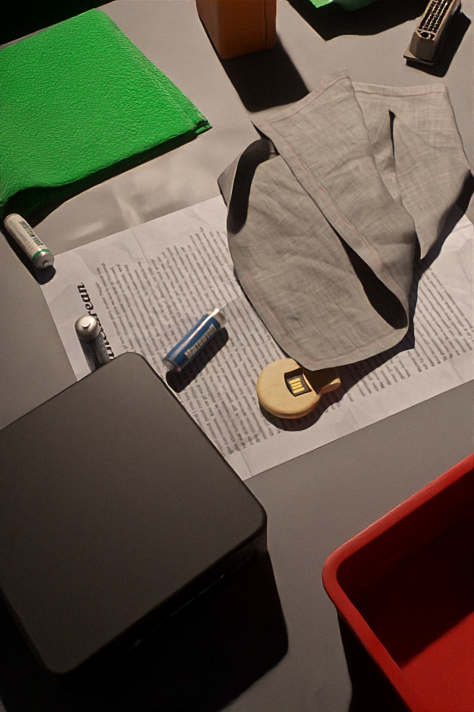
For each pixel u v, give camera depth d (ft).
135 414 1.442
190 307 1.751
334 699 1.331
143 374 1.485
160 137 1.992
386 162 1.909
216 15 2.055
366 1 2.197
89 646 1.238
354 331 1.696
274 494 1.521
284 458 1.557
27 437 1.426
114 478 1.380
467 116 2.024
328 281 1.758
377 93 2.073
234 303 1.752
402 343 1.682
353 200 1.765
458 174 1.860
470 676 1.332
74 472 1.388
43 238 1.869
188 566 1.297
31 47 2.201
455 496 1.418
